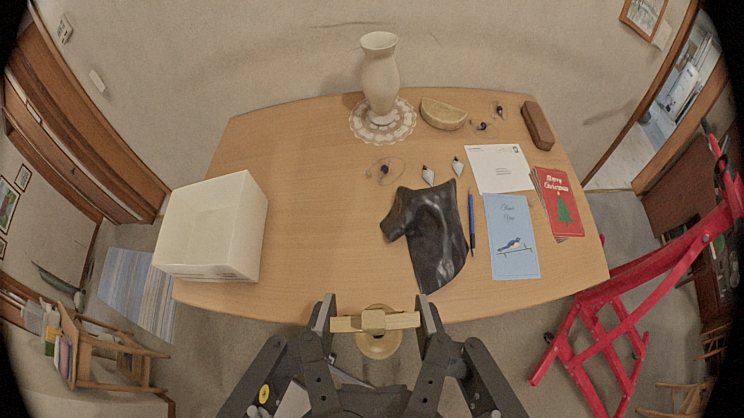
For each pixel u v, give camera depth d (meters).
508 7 0.414
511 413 0.059
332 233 0.451
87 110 0.681
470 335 0.955
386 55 0.416
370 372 0.939
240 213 0.381
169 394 0.853
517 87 0.616
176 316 1.111
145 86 0.526
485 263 0.386
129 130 0.665
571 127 0.702
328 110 0.632
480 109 0.578
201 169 0.966
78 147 0.659
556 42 0.446
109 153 0.968
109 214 1.415
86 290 1.232
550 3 0.360
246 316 0.387
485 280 0.371
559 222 0.386
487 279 0.372
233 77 0.601
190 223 0.489
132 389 0.590
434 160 0.507
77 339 0.327
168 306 1.143
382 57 0.418
